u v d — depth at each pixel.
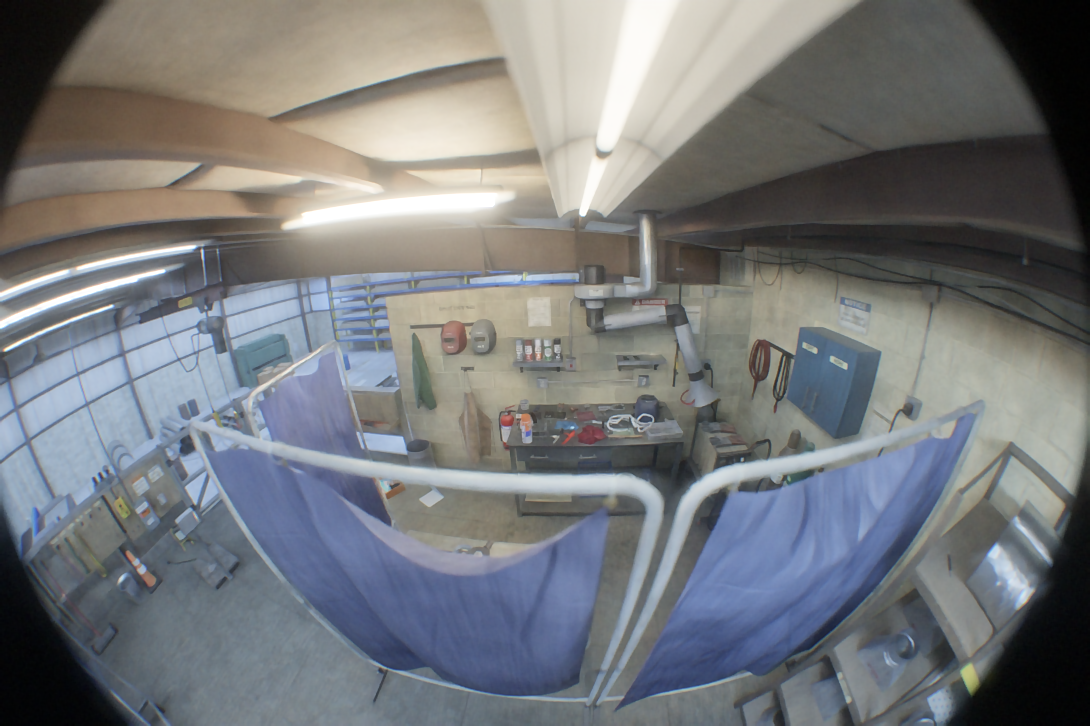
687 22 0.176
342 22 0.261
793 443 1.832
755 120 0.561
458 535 2.580
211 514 2.141
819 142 0.533
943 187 0.273
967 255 0.436
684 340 2.451
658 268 3.589
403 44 0.381
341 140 0.844
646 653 1.367
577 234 3.169
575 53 0.260
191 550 1.539
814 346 1.554
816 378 1.530
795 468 0.408
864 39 0.121
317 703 0.778
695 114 0.345
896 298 0.978
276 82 0.371
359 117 0.664
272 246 3.956
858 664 0.308
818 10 0.070
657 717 0.879
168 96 0.211
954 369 0.578
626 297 2.858
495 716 0.987
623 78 0.269
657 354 2.961
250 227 2.048
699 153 0.917
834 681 0.391
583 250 3.623
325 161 0.924
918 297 0.811
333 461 0.500
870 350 1.154
